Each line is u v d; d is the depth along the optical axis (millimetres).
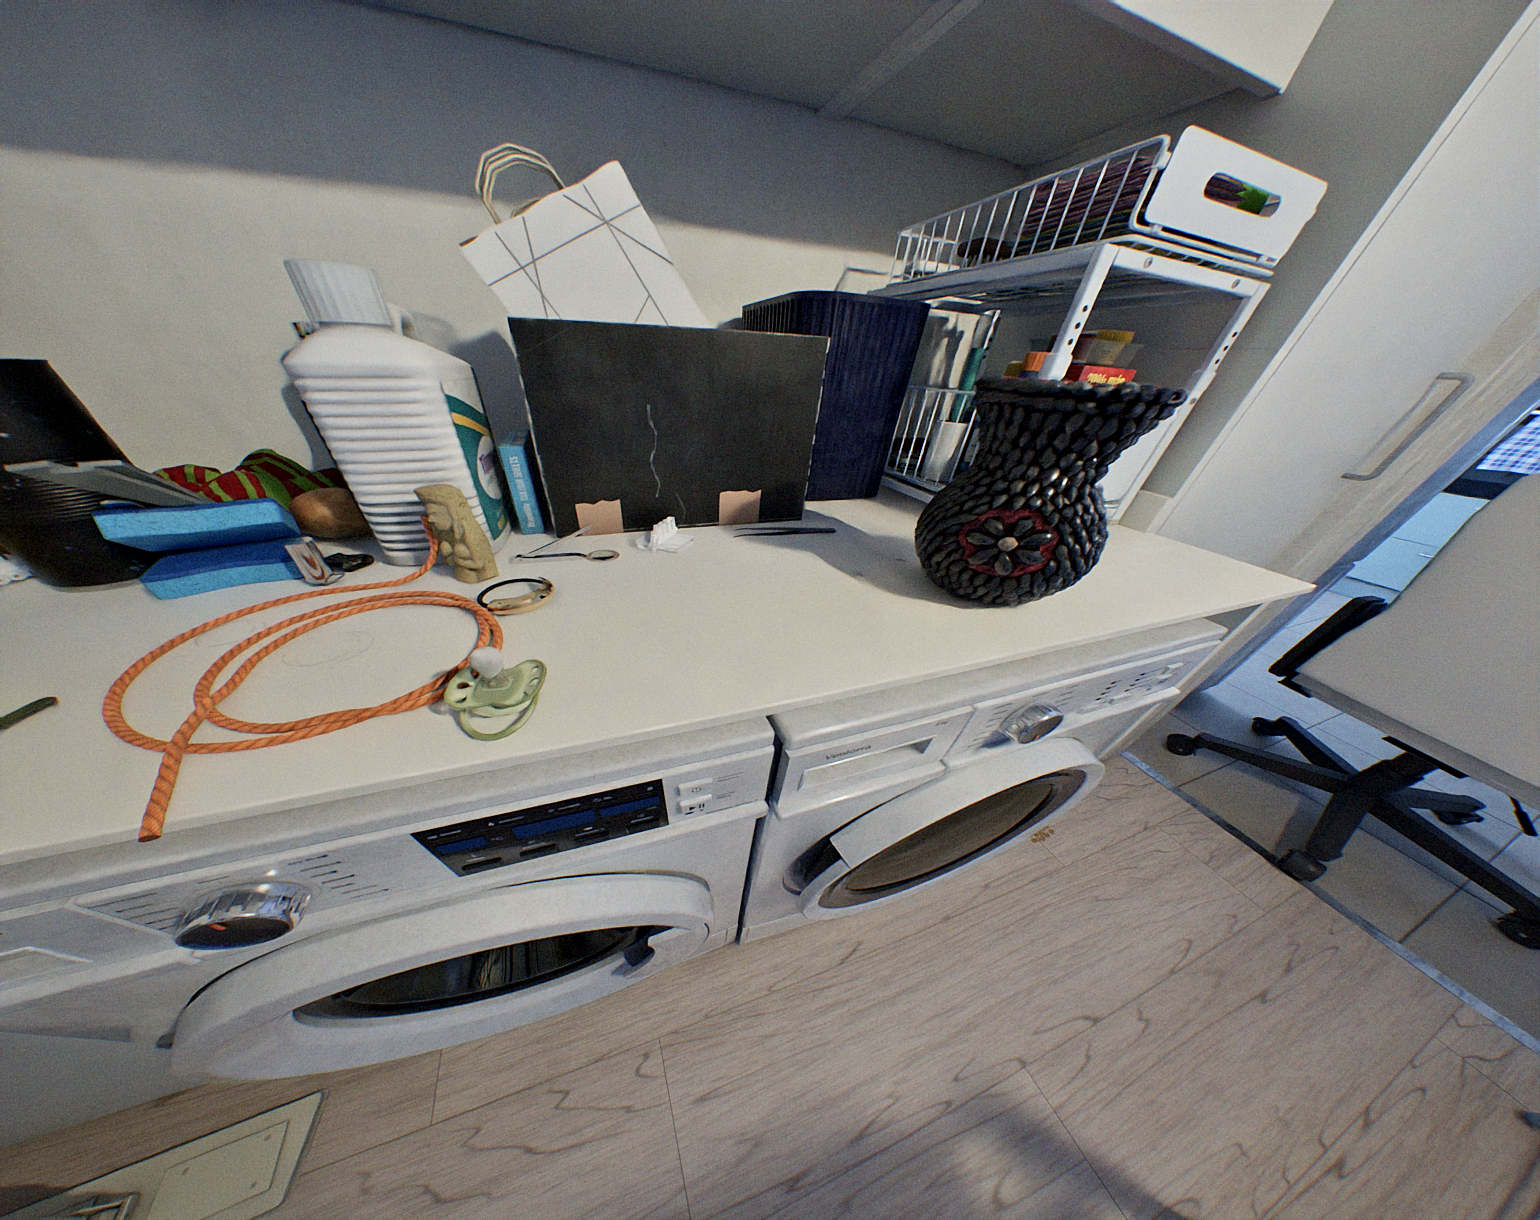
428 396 322
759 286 646
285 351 525
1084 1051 688
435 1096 613
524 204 360
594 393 395
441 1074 634
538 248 359
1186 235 383
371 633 303
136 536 299
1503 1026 719
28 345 450
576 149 492
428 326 556
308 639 293
